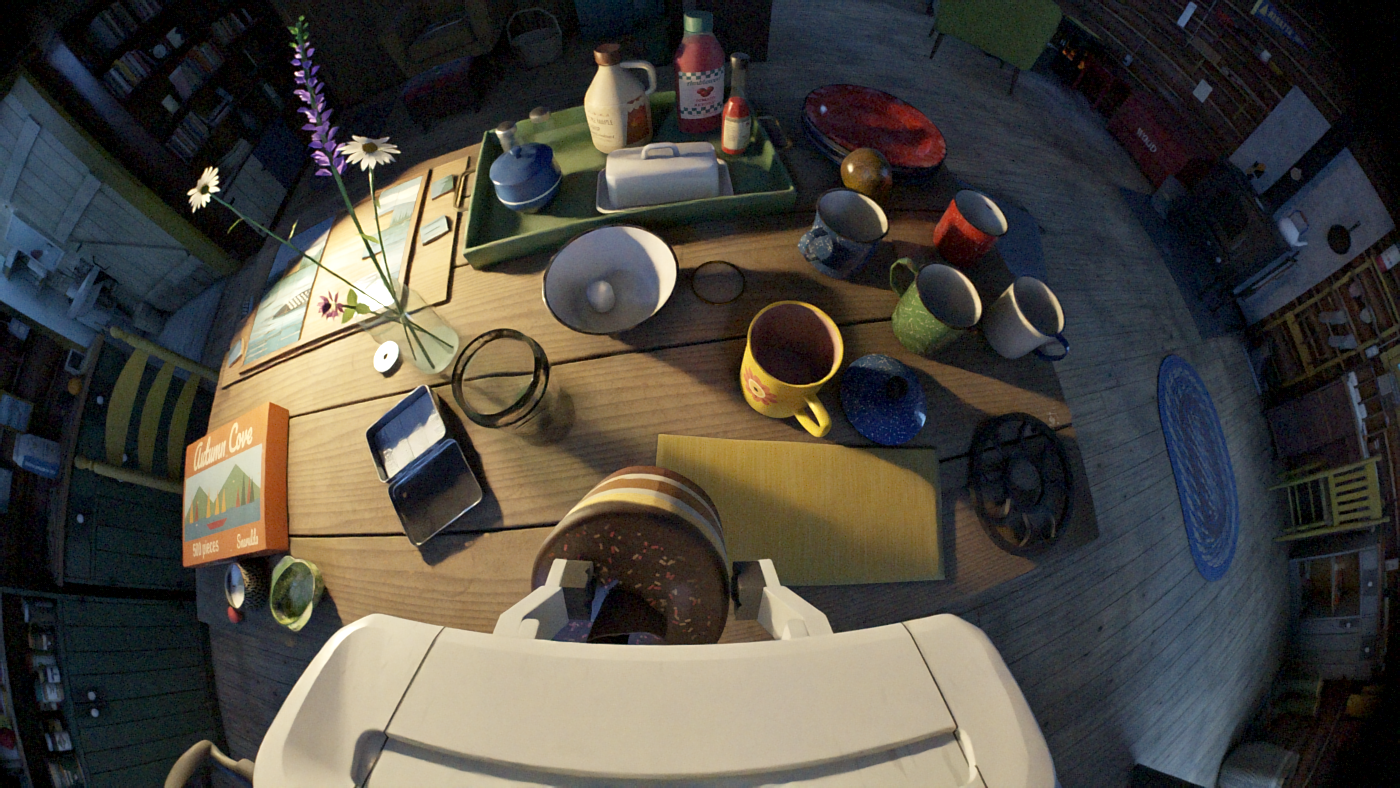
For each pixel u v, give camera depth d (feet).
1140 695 2.392
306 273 1.777
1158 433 3.512
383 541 1.315
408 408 1.463
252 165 4.727
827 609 1.186
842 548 1.232
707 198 1.577
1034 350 1.349
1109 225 4.784
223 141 4.301
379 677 0.247
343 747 0.177
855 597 1.191
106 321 4.156
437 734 0.214
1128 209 4.979
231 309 5.148
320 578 1.203
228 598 1.095
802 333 1.298
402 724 0.213
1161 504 3.194
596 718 0.250
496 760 0.205
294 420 1.507
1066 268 4.438
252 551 1.156
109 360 2.183
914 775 0.191
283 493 1.358
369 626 0.293
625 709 0.259
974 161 5.185
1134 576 2.971
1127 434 3.569
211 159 4.125
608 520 0.487
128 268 3.712
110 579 1.764
